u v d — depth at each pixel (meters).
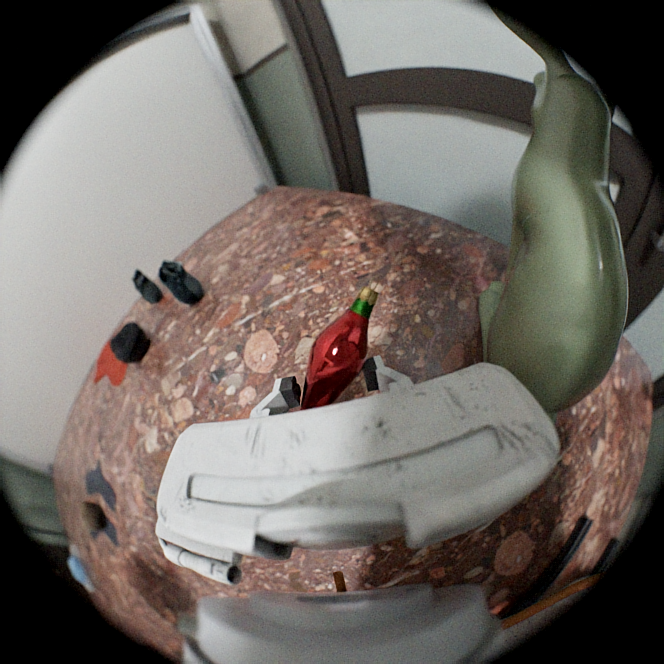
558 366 0.090
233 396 0.270
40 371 0.246
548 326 0.096
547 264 0.096
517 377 0.131
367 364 0.142
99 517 0.148
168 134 0.315
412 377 0.231
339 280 0.333
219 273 0.437
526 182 0.095
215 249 0.513
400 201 0.562
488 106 0.162
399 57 0.167
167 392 0.301
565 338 0.084
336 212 0.454
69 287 0.305
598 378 0.067
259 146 0.524
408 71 0.188
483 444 0.063
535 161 0.075
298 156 0.597
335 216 0.444
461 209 0.433
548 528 0.080
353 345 0.121
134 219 0.404
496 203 0.343
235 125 0.439
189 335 0.357
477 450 0.062
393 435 0.080
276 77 0.309
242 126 0.435
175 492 0.067
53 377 0.305
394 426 0.084
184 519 0.054
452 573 0.099
